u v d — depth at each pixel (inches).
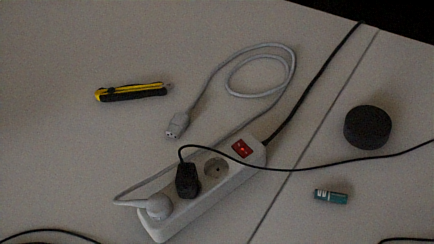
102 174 30.64
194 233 27.44
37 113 34.55
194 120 32.72
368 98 32.06
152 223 26.30
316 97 32.97
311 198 27.78
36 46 39.29
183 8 40.58
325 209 27.25
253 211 27.96
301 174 28.86
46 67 37.56
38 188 30.43
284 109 32.57
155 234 26.34
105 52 38.00
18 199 30.06
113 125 33.14
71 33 39.91
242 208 28.15
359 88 32.69
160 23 39.62
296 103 32.52
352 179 28.31
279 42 36.80
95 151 31.86
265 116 32.35
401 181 27.91
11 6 43.16
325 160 29.32
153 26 39.46
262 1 40.15
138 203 26.37
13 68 37.86
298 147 30.50
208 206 28.03
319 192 27.32
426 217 26.37
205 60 36.33
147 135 32.29
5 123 34.23
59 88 35.94
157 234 26.33
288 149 30.47
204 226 27.66
